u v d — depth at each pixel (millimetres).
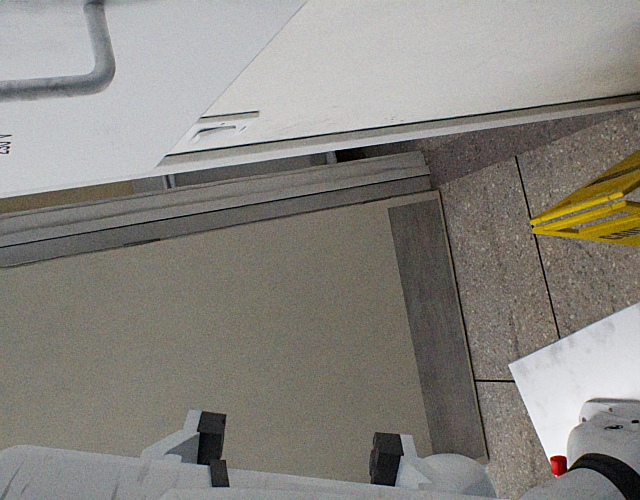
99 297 1951
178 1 334
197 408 2056
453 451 2431
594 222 1908
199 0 338
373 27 729
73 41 351
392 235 2365
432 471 264
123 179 1093
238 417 2108
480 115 1331
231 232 2124
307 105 977
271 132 1086
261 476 234
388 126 1248
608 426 944
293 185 2282
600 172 1861
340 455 2247
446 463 736
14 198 2637
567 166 1953
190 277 2064
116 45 368
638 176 1149
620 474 817
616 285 1883
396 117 1189
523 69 1061
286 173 2286
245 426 2116
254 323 2142
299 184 2291
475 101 1210
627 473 819
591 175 1888
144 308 2003
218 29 379
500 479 2469
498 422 2420
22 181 608
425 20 745
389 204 2366
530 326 2197
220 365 2091
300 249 2218
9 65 362
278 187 2259
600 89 1370
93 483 219
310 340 2219
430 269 2423
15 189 631
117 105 465
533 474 2313
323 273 2249
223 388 2092
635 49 1102
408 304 2379
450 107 1211
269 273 2170
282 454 2162
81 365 1923
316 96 941
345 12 670
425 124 1275
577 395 1030
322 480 237
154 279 2019
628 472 820
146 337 2002
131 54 385
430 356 2408
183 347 2046
